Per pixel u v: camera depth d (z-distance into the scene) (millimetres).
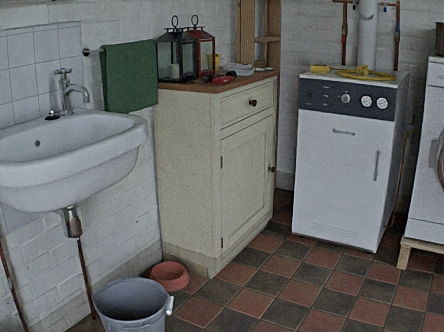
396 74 1975
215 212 1715
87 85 1419
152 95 1598
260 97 1903
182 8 1801
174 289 1750
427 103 1603
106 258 1643
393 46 2146
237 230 1928
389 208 2150
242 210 1950
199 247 1821
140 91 1521
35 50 1184
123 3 1486
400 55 2140
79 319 1542
